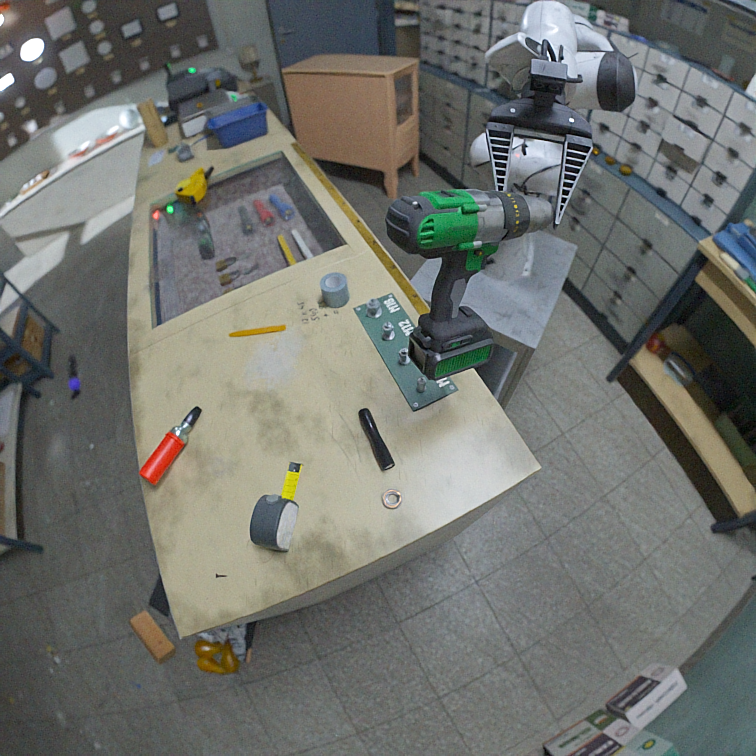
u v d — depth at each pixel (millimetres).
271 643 1163
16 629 1061
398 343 694
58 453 1577
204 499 561
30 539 1324
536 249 1070
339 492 563
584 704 967
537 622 1160
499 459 576
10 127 1784
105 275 2293
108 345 1936
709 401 1328
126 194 2834
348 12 2385
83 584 1237
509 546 1319
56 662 1015
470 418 615
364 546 519
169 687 1041
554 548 1298
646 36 948
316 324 732
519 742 923
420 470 575
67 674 996
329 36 2544
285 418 631
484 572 1276
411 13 4045
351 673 1105
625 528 1305
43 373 1771
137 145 2539
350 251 837
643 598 1148
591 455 1478
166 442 570
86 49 1733
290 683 1083
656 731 707
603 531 1310
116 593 1231
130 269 879
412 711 1023
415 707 1030
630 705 838
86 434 1633
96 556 1311
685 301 1497
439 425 612
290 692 1065
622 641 1075
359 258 823
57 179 2302
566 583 1224
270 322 741
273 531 462
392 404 635
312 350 700
